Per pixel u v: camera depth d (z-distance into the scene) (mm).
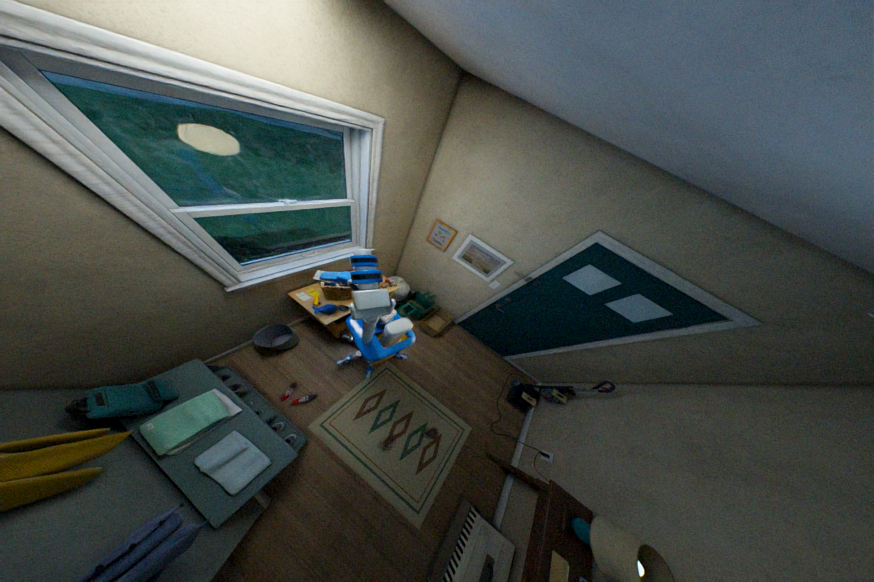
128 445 875
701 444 1058
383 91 761
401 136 978
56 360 771
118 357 939
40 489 546
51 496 604
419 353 2149
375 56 660
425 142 1114
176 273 803
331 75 626
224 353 1492
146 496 768
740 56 192
